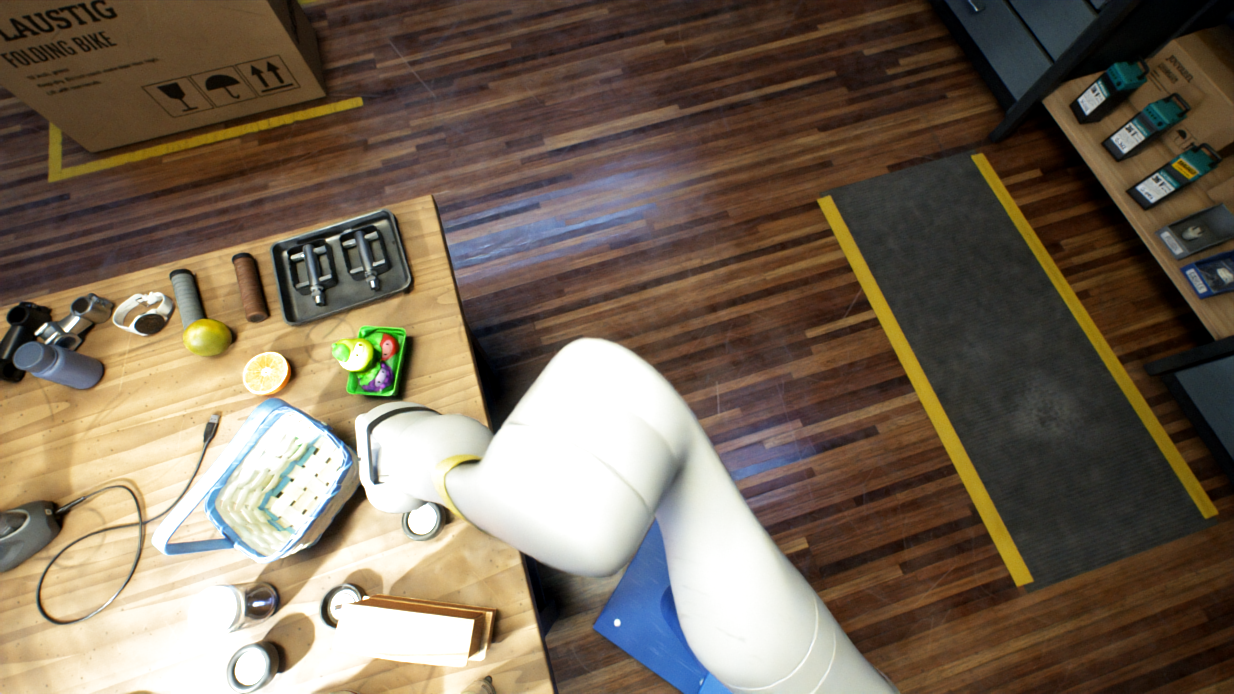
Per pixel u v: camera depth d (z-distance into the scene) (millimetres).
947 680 1526
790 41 2297
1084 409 1770
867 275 1934
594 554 248
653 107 2191
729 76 2239
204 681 787
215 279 999
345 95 2225
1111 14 1617
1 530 793
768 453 1736
